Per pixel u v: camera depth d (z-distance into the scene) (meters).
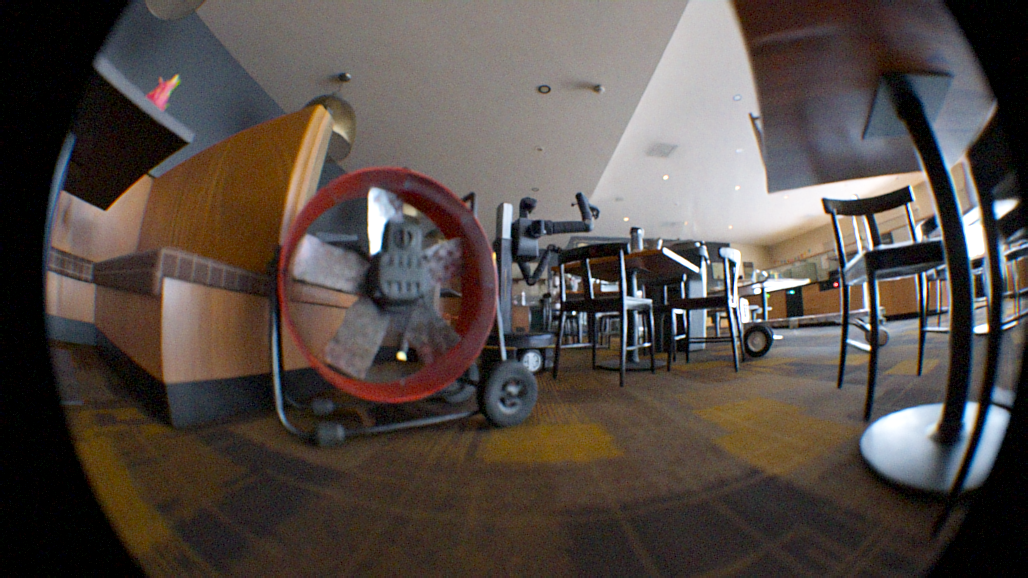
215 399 0.452
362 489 0.396
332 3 1.279
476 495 0.443
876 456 0.227
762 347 1.838
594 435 0.762
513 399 0.873
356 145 3.347
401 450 0.604
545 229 2.023
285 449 0.452
